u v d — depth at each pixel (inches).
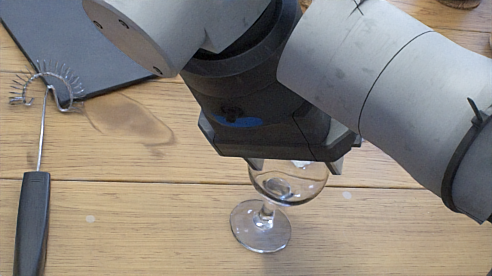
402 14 15.54
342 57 15.09
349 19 15.16
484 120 13.89
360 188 33.16
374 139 15.61
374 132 15.41
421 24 15.54
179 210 29.86
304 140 22.19
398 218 32.56
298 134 21.93
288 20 18.42
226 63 18.22
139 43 16.31
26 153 29.76
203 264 28.51
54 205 28.52
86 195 29.19
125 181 30.20
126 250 28.05
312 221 31.23
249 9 17.44
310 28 15.26
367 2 15.44
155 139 31.95
